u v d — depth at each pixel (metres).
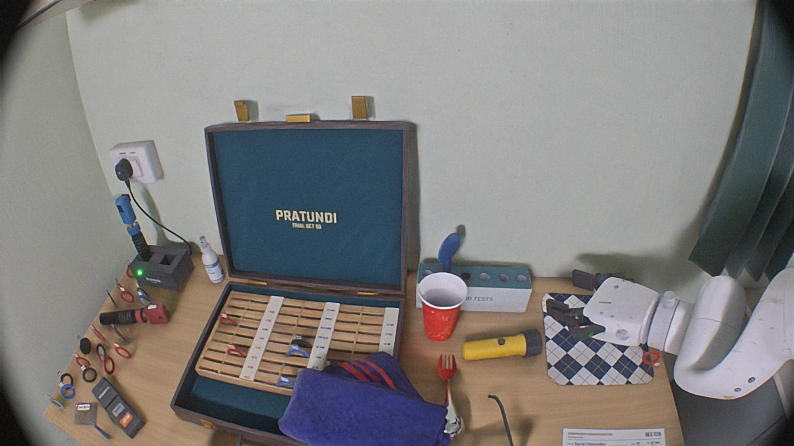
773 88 0.354
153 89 0.615
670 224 0.687
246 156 0.636
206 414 0.529
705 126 0.546
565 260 0.773
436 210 0.729
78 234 0.669
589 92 0.557
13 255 0.457
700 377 0.281
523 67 0.550
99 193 0.740
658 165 0.613
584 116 0.584
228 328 0.654
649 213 0.679
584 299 0.739
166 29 0.540
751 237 0.505
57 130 0.566
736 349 0.238
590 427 0.518
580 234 0.729
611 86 0.543
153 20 0.527
